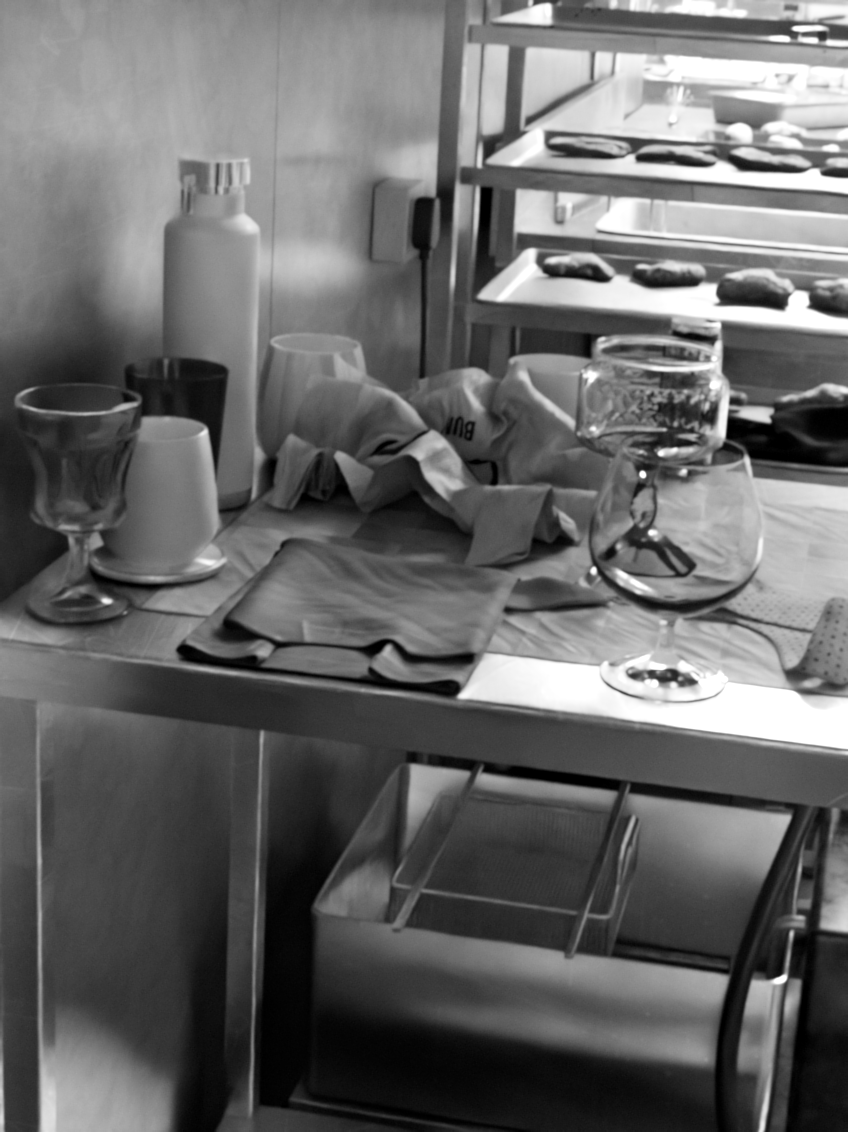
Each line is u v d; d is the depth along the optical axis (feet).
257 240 5.375
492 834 8.307
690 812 8.372
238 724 4.488
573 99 12.128
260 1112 6.989
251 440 5.534
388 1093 7.464
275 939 7.820
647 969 7.100
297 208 6.956
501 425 5.717
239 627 4.629
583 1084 7.283
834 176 9.077
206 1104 7.142
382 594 4.859
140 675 4.504
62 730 5.368
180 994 6.684
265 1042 7.853
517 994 7.235
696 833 8.393
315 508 5.576
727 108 14.945
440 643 4.574
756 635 4.809
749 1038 7.093
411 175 8.569
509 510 5.223
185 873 6.583
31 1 4.648
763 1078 7.132
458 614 4.751
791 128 14.398
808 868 10.296
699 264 9.593
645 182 8.226
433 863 7.690
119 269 5.385
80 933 5.683
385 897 8.591
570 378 5.806
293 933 8.089
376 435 5.689
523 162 9.030
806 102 14.709
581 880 8.101
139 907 6.164
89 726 5.562
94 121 5.098
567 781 11.284
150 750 6.094
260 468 5.924
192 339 5.366
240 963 6.787
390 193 7.944
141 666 4.497
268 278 6.719
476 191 9.044
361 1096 7.492
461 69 8.179
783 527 5.628
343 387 5.651
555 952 7.156
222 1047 7.259
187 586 4.931
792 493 5.957
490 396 5.842
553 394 5.815
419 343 9.104
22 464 4.905
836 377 11.318
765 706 4.404
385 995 7.349
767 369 11.386
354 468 5.548
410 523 5.492
